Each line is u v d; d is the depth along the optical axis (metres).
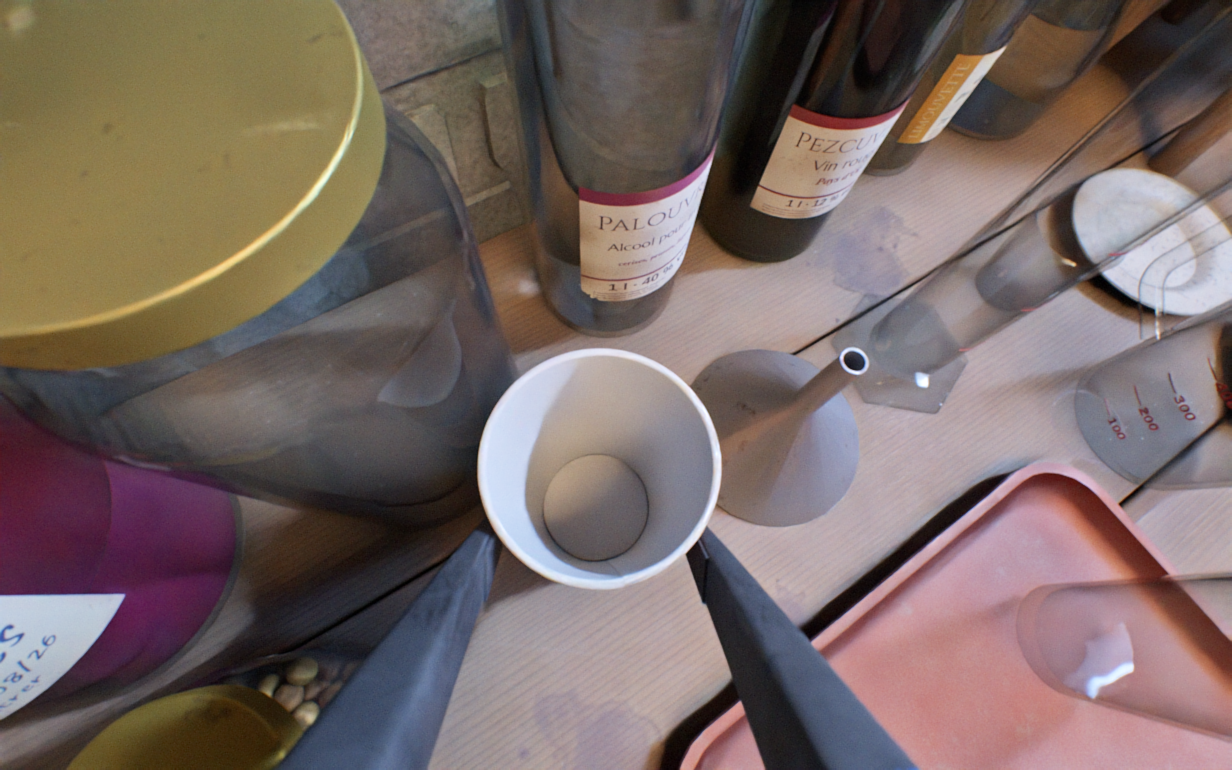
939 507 0.300
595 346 0.319
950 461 0.310
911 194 0.376
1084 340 0.345
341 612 0.260
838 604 0.278
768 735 0.108
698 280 0.340
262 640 0.254
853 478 0.299
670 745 0.251
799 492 0.276
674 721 0.254
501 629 0.263
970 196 0.379
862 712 0.100
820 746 0.091
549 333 0.320
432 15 0.232
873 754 0.090
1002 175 0.388
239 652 0.251
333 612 0.260
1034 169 0.393
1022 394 0.328
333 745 0.085
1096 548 0.294
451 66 0.260
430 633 0.116
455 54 0.252
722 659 0.265
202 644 0.251
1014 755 0.257
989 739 0.259
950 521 0.297
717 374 0.303
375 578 0.266
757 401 0.270
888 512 0.297
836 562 0.285
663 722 0.254
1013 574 0.287
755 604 0.136
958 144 0.396
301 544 0.270
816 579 0.281
